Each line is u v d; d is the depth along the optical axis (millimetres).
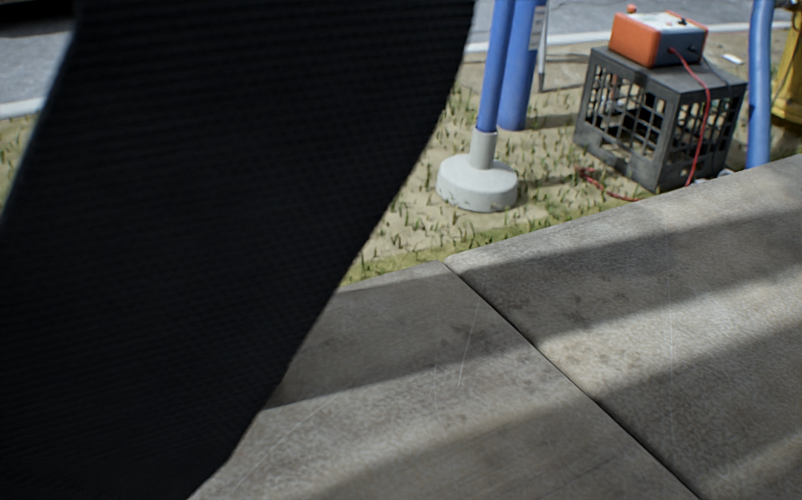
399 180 93
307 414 207
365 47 79
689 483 200
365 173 90
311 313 100
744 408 226
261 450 194
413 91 86
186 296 87
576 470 199
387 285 261
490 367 231
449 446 202
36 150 66
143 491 107
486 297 264
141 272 81
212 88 72
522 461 200
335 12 75
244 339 97
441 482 192
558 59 2904
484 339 242
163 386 94
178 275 84
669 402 225
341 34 77
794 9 2245
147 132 71
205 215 81
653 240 307
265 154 80
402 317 247
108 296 81
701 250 305
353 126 84
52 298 77
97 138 69
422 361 230
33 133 66
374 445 200
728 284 285
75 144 68
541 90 2561
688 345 250
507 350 239
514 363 234
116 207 75
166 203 78
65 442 91
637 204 333
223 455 110
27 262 73
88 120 67
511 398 221
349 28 77
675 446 210
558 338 247
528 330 250
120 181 73
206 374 97
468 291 263
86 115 67
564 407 220
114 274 80
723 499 194
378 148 88
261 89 75
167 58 68
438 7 82
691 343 251
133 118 70
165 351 91
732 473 203
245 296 92
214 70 71
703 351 248
